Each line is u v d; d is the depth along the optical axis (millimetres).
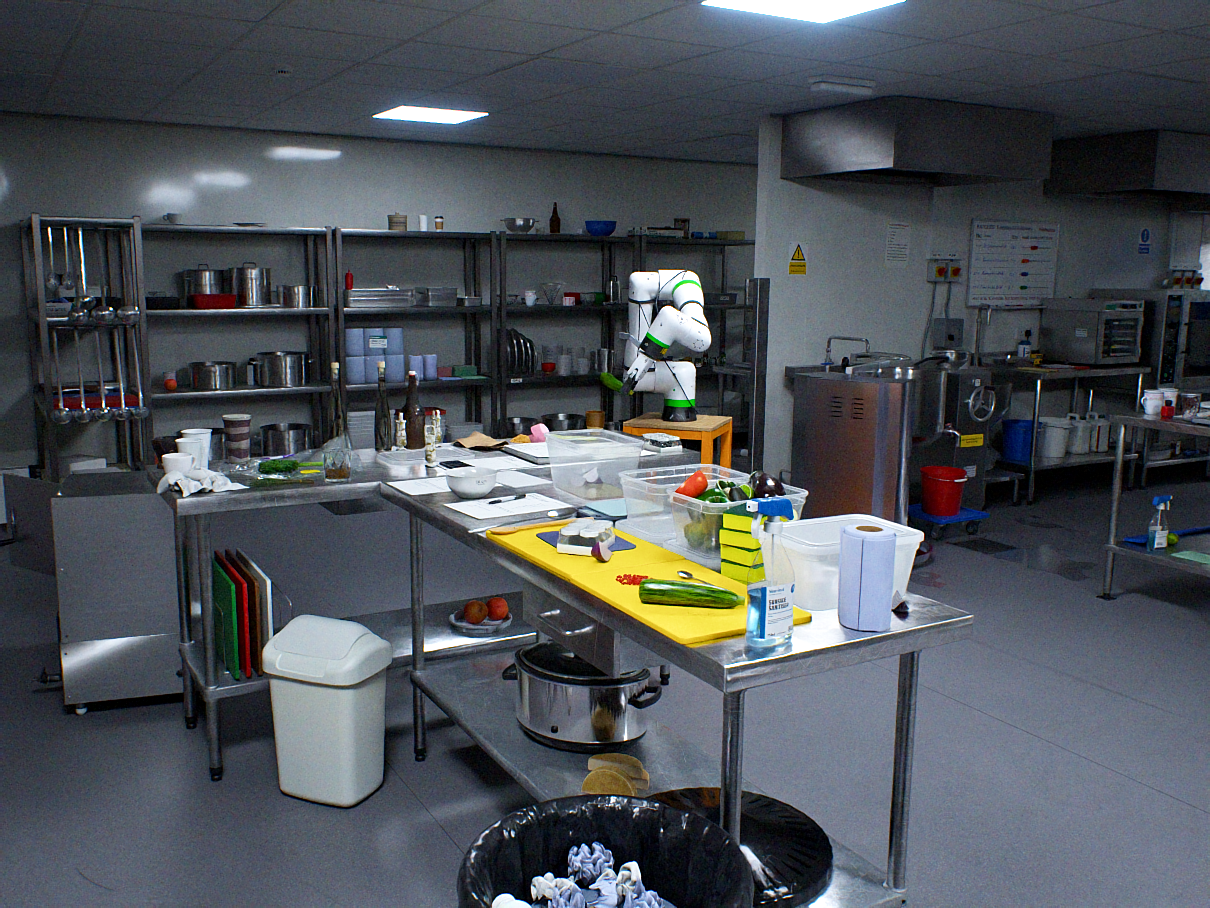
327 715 3110
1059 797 3304
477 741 3000
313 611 4975
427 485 3323
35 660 4327
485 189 8583
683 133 7601
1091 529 6741
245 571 3426
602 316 9236
